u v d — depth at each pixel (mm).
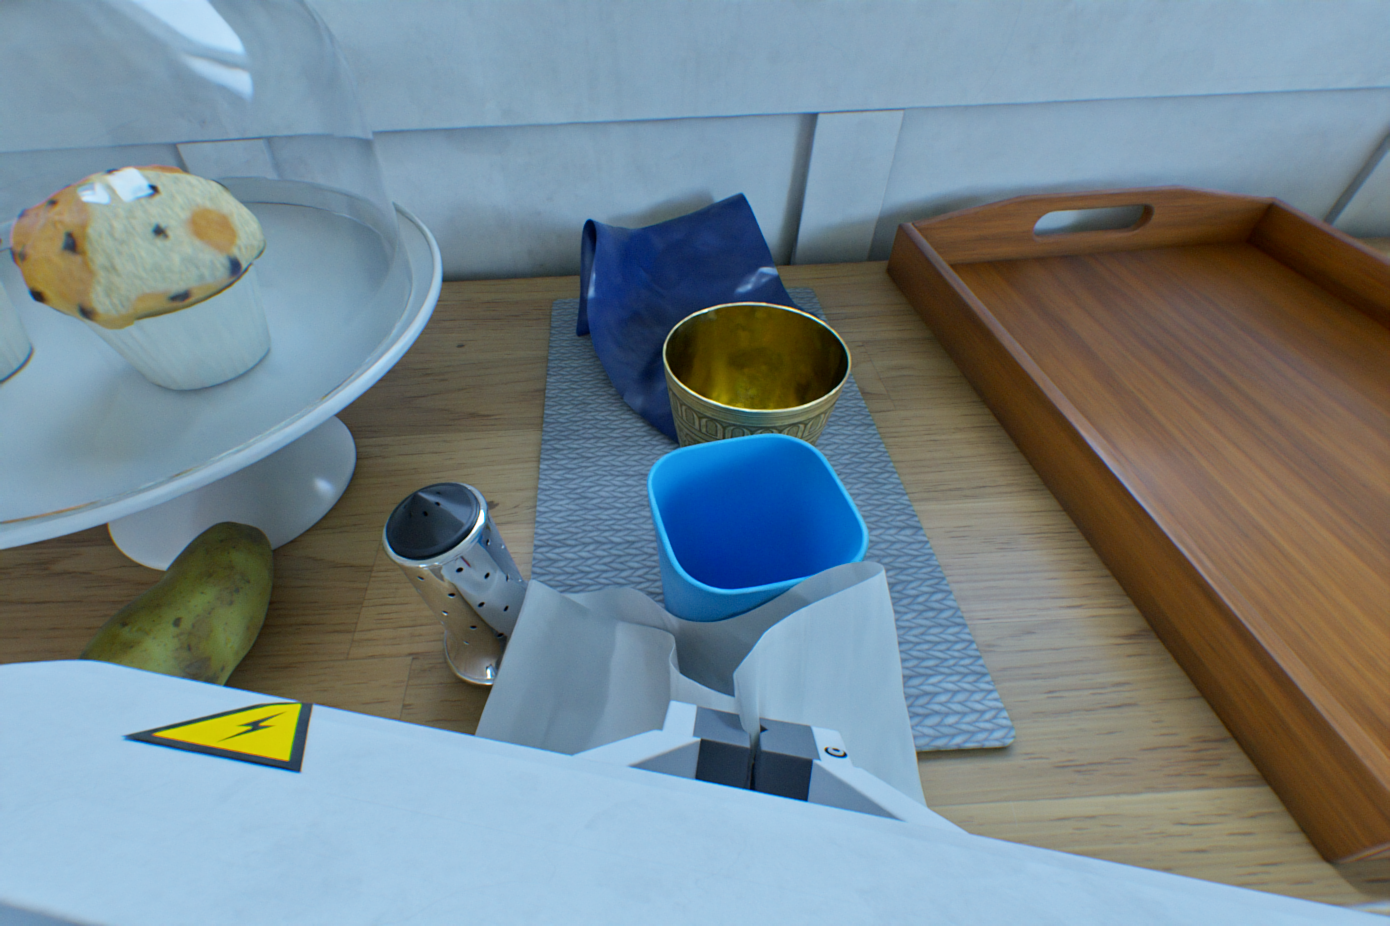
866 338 455
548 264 538
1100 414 382
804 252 531
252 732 70
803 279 513
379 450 388
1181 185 488
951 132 479
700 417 277
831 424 386
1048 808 243
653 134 470
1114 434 370
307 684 285
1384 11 428
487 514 239
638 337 442
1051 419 344
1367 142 499
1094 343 431
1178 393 393
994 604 304
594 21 411
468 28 410
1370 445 359
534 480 367
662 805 66
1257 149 499
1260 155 502
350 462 372
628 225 517
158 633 250
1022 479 359
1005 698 272
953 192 511
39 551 341
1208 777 249
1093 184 512
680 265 483
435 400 420
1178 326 442
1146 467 351
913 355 440
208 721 71
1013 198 482
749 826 64
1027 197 480
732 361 336
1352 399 386
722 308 317
